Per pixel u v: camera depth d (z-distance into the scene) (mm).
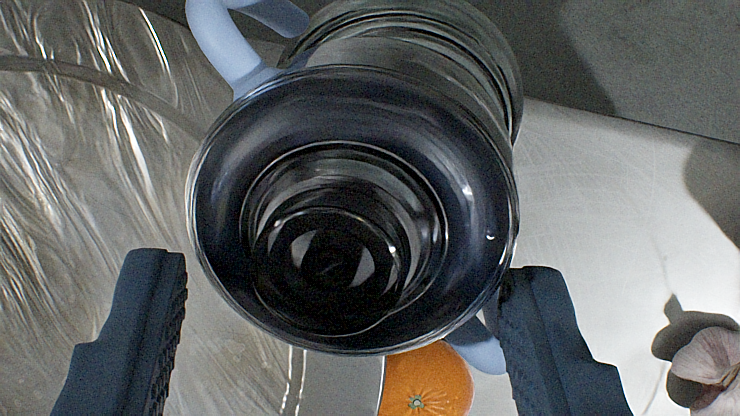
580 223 565
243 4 229
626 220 565
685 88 1416
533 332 186
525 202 565
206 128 407
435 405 511
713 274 565
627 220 565
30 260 415
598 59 1416
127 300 185
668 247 565
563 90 1418
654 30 1414
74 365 167
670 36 1414
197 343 415
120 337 174
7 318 416
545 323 189
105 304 415
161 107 410
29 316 415
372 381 409
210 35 199
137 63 406
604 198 564
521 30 1416
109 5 405
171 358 190
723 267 565
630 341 567
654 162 563
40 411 417
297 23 249
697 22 1413
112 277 415
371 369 409
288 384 415
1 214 414
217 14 200
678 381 568
